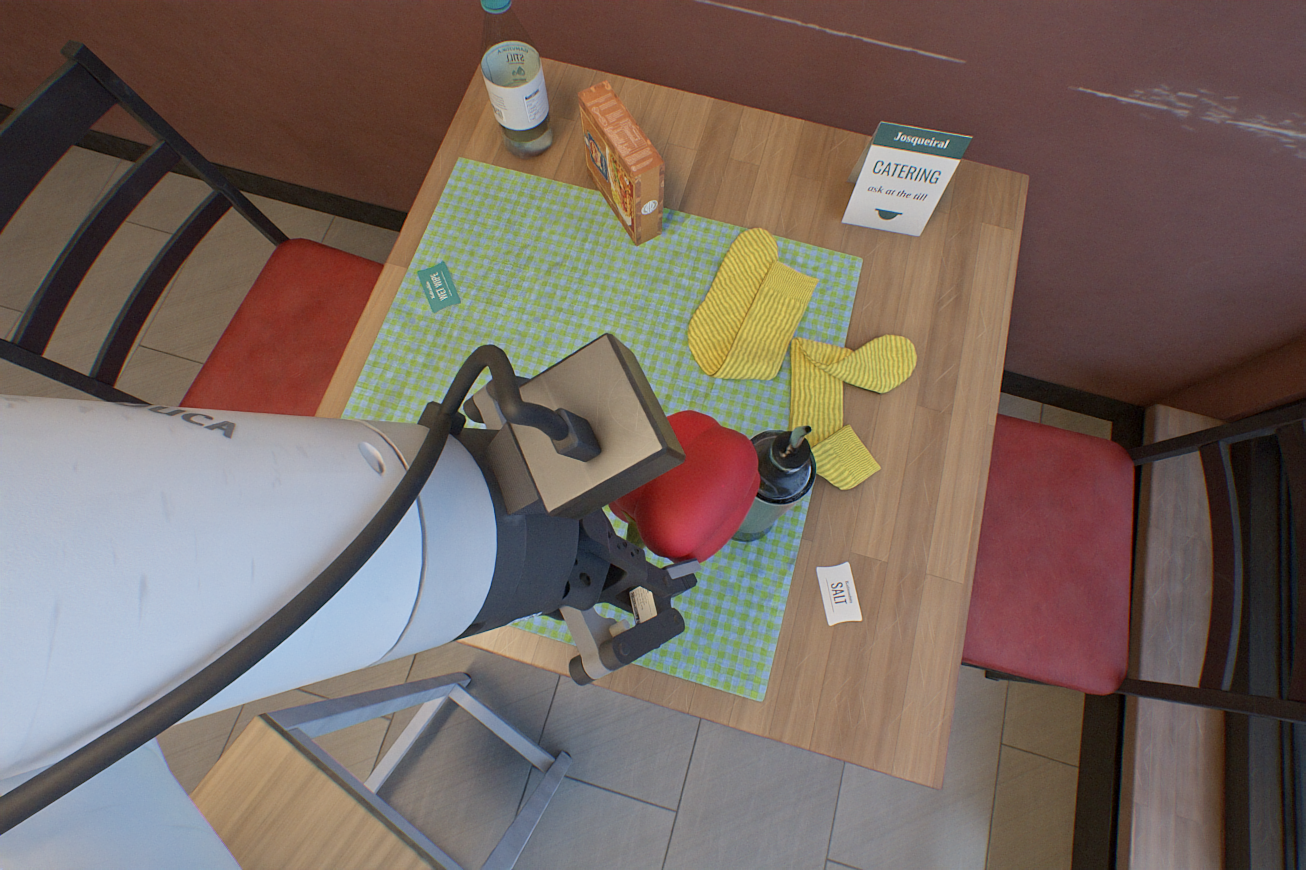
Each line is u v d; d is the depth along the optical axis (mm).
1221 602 853
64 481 115
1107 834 1195
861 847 1271
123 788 142
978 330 776
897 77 857
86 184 1702
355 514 159
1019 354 1384
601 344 193
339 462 164
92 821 130
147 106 875
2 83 1549
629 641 259
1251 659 1050
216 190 1005
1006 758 1318
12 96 1593
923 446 734
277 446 154
